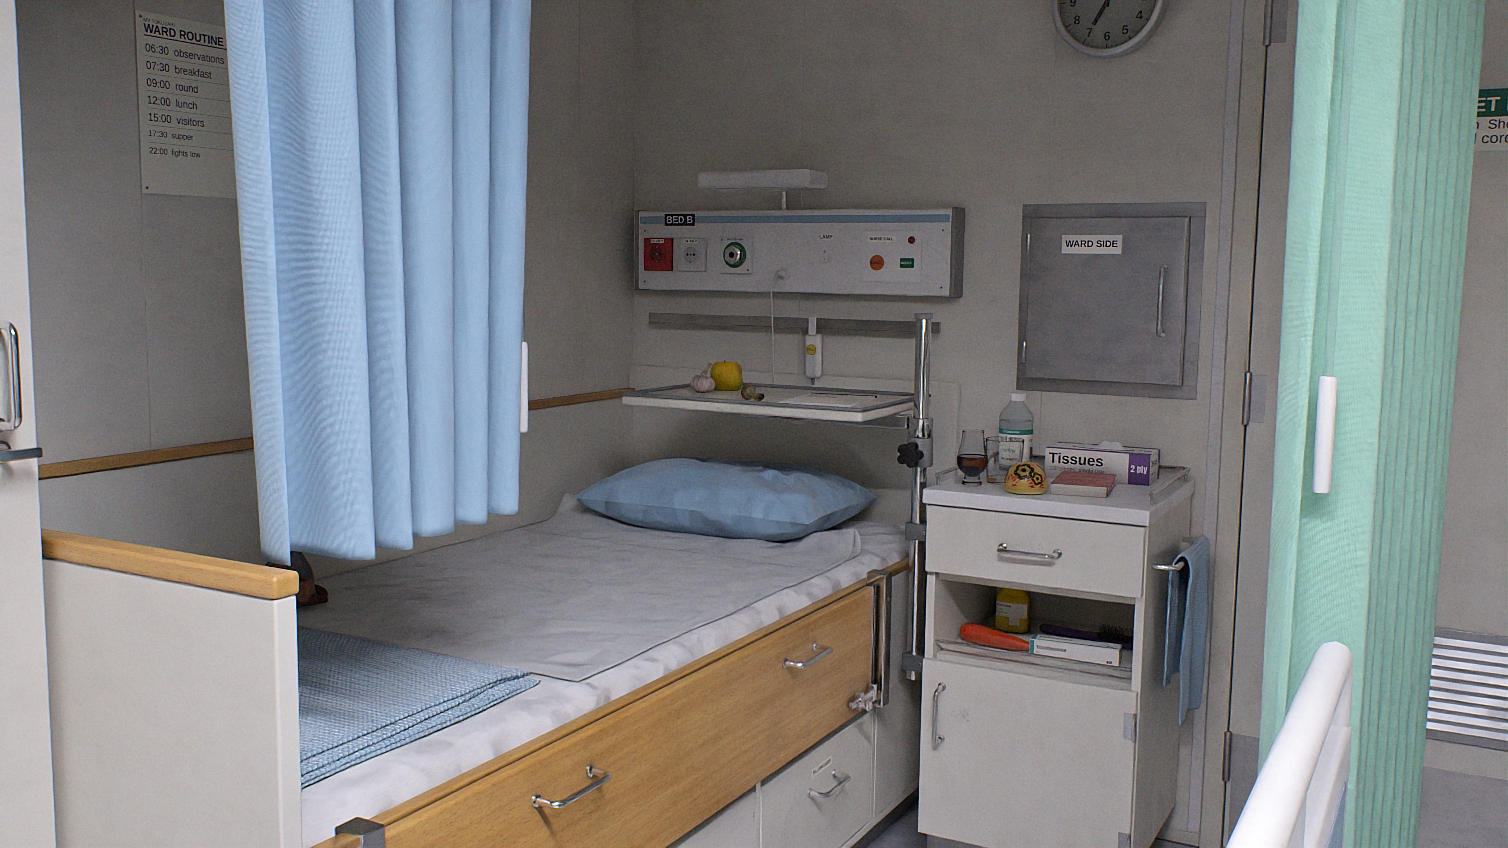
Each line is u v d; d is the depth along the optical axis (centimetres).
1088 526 254.8
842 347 325.3
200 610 141.0
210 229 235.0
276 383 139.9
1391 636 150.3
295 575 137.2
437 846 155.9
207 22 231.6
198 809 144.2
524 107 168.1
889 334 319.1
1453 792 269.2
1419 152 144.4
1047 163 297.0
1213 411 284.5
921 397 274.5
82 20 211.2
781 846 242.8
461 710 177.4
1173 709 286.3
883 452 319.2
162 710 145.6
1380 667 147.2
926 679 274.0
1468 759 267.5
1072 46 287.7
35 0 204.3
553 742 178.7
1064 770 261.6
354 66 139.5
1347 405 137.6
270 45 142.4
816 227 319.1
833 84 320.0
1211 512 286.6
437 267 155.4
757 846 234.6
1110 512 252.0
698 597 243.4
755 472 300.7
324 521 145.8
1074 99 292.8
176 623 143.1
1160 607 266.5
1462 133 157.6
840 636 253.5
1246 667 286.5
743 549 284.1
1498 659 262.5
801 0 321.9
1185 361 286.3
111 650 148.9
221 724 141.1
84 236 214.0
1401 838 164.0
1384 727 151.5
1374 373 136.6
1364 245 135.7
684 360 347.5
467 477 165.8
